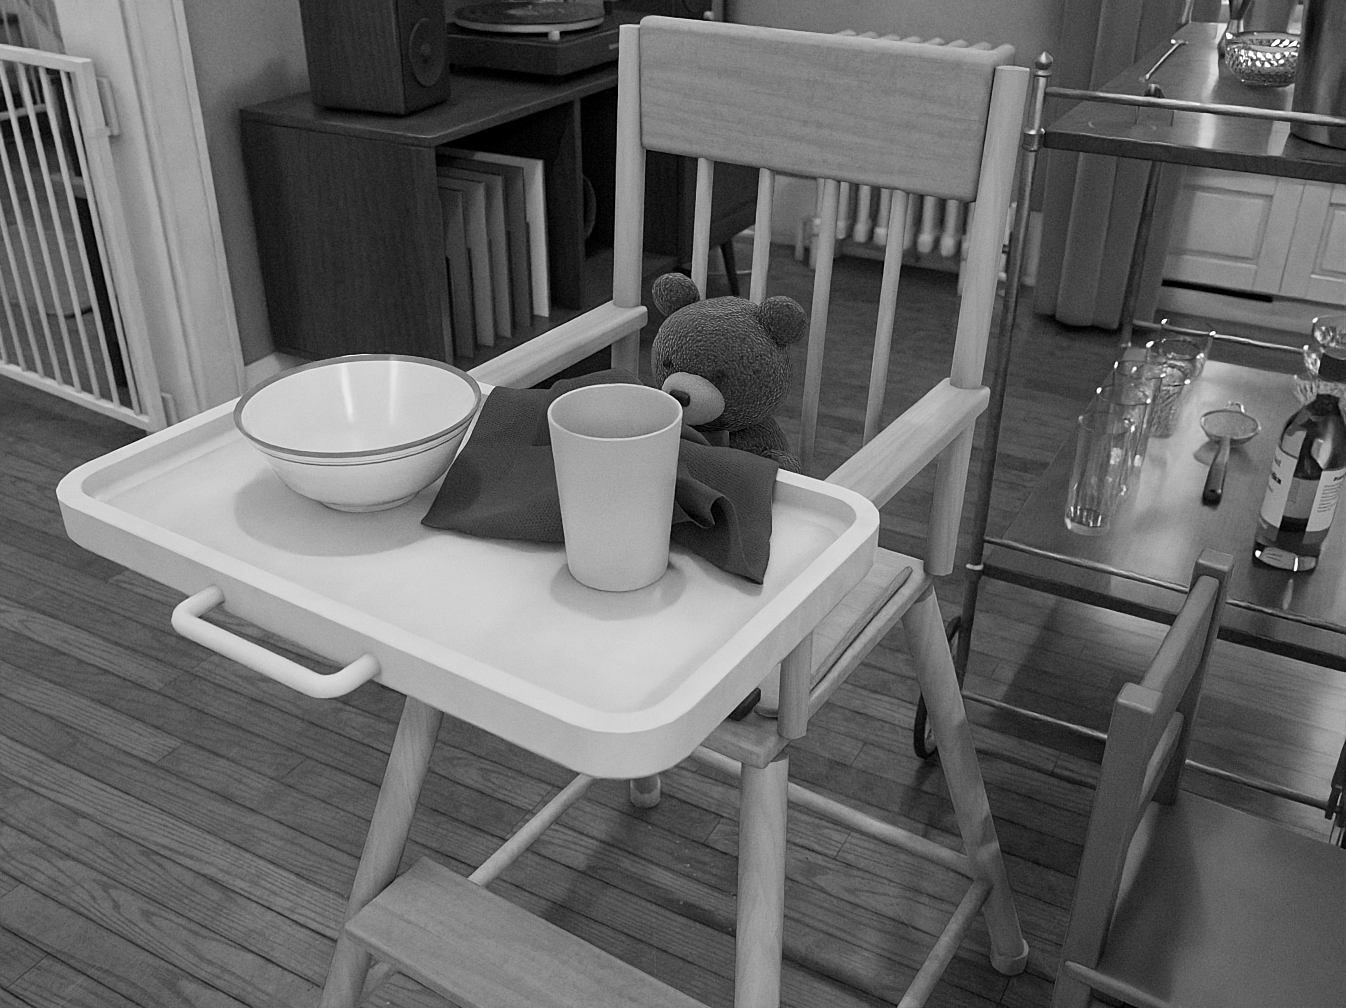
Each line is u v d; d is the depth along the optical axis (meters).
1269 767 1.755
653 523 0.718
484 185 2.333
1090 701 1.881
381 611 0.717
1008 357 1.495
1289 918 1.141
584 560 0.729
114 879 1.565
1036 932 1.500
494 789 1.709
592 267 2.893
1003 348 1.489
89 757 1.762
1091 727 1.829
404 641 0.659
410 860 1.595
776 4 3.500
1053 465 1.879
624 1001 1.023
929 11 3.312
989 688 1.907
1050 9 3.170
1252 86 1.584
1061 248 3.119
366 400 0.876
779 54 1.014
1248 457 1.905
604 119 2.896
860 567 0.758
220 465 0.870
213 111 2.260
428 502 0.827
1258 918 1.141
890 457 0.921
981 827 1.295
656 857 1.602
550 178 2.550
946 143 0.969
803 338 3.119
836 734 1.812
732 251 3.309
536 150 2.538
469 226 2.383
